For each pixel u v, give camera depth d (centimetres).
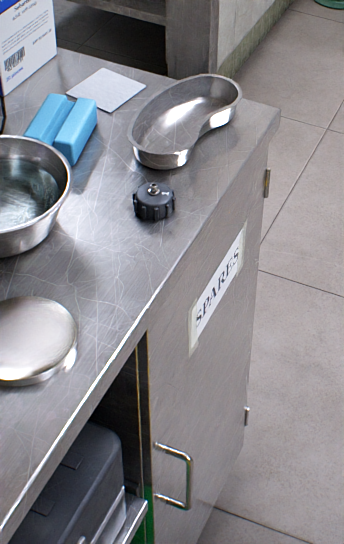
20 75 113.5
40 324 83.2
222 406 136.6
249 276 129.3
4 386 78.7
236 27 262.6
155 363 98.5
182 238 95.1
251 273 130.0
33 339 81.7
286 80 274.2
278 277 210.2
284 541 159.8
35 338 81.8
